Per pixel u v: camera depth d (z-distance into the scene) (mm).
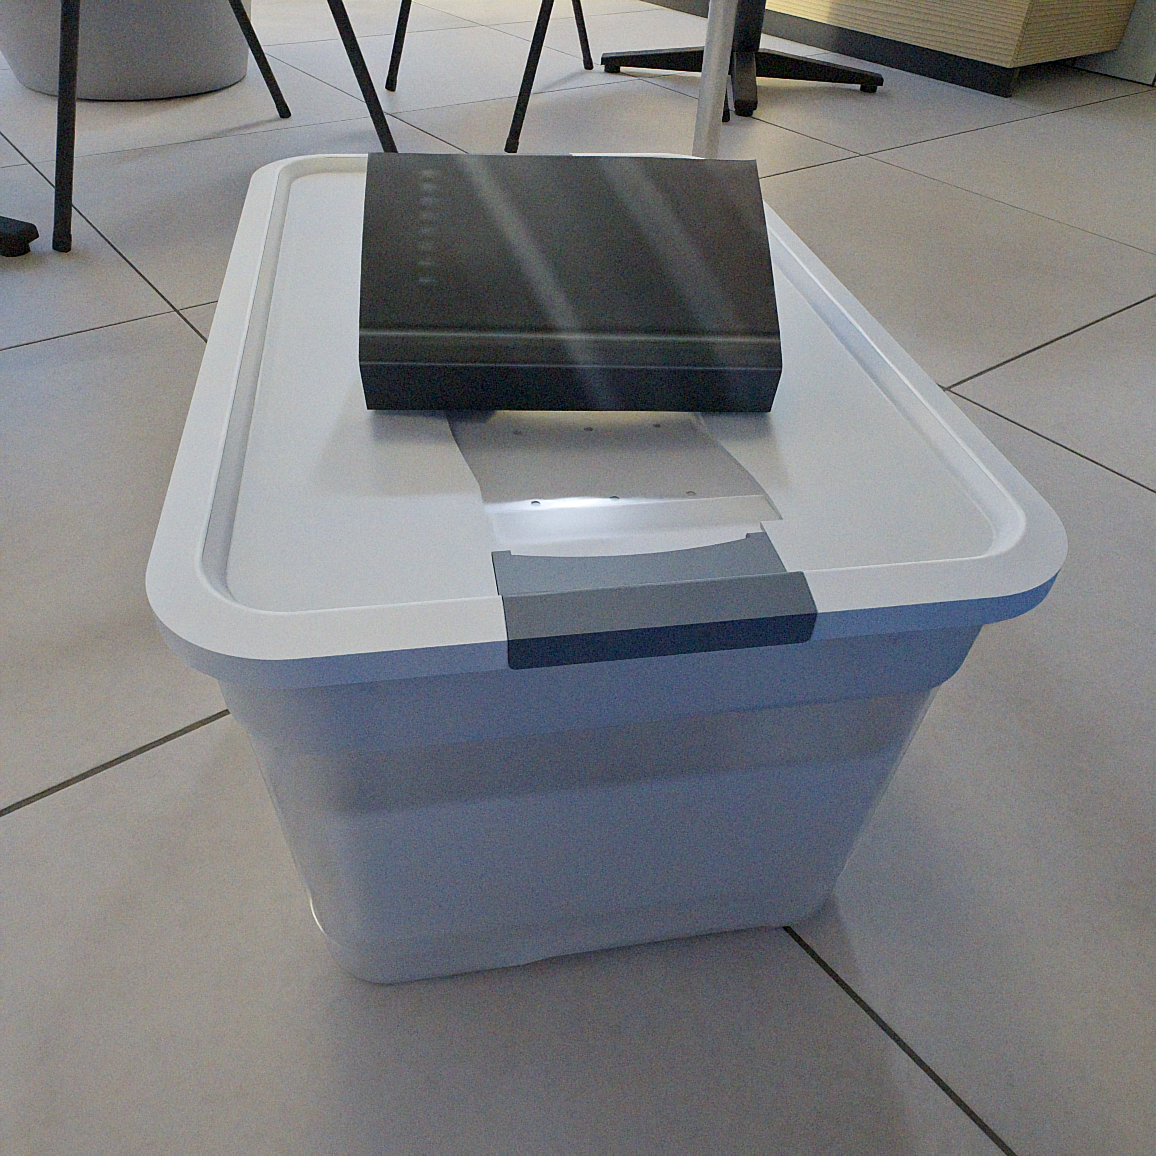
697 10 2581
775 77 1996
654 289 399
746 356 395
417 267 391
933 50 2108
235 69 1783
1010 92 2020
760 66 1985
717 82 1339
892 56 2189
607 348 389
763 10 1926
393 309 384
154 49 1630
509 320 388
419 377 386
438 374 386
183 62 1673
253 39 1552
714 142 1393
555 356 387
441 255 394
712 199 419
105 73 1633
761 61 1979
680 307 397
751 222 415
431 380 388
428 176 412
